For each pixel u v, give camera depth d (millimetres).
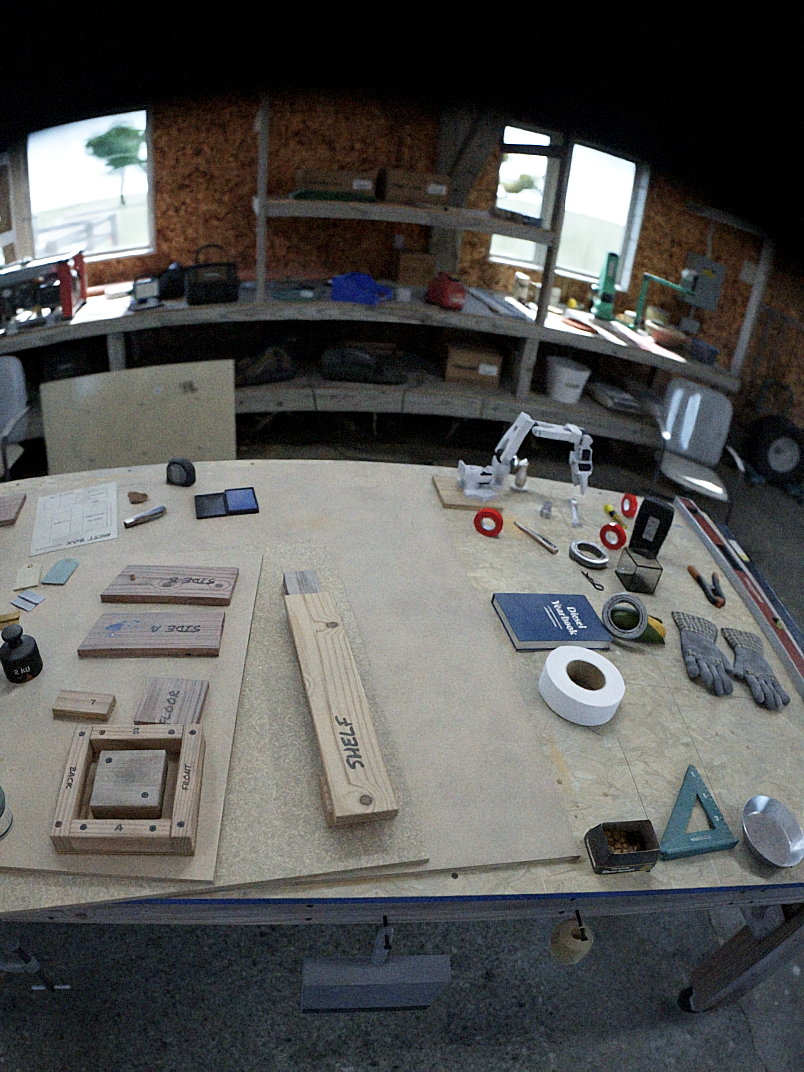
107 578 1290
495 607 1333
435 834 1021
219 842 983
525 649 1268
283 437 3676
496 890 988
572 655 1191
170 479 1546
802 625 3048
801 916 1239
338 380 3212
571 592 1389
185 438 3259
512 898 995
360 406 3273
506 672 1214
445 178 2277
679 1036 1833
